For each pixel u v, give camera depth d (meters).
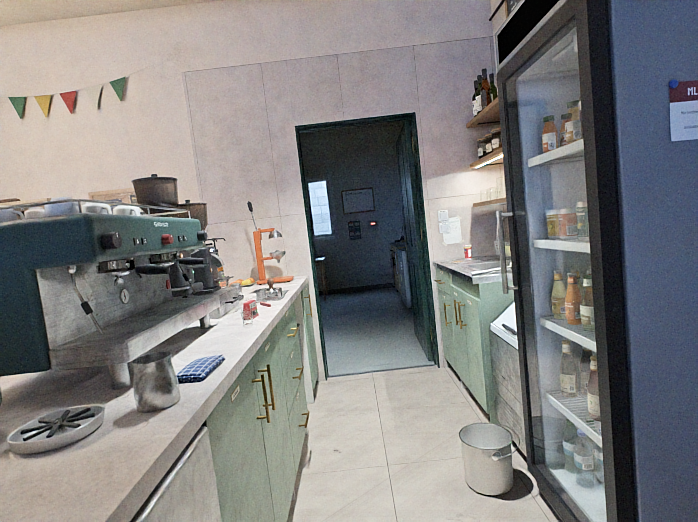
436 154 3.165
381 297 6.759
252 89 3.117
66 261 0.965
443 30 3.085
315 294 3.252
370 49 3.095
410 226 3.720
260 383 1.427
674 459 1.102
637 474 1.107
